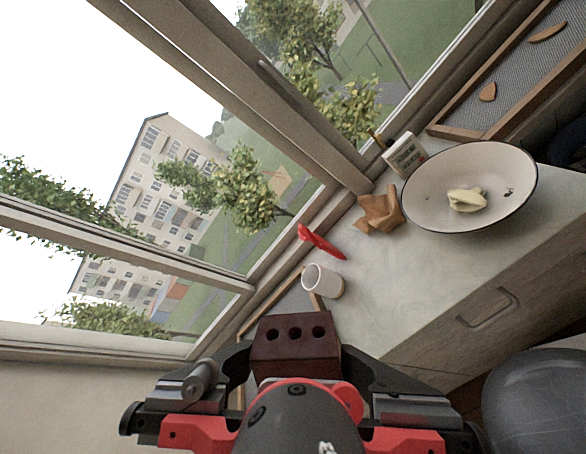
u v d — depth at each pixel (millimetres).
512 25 508
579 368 125
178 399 105
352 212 675
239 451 65
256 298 837
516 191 353
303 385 89
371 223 517
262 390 98
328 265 653
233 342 969
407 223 509
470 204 396
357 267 565
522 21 509
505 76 465
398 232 517
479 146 387
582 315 710
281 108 458
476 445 94
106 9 377
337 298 571
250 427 73
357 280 547
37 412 662
